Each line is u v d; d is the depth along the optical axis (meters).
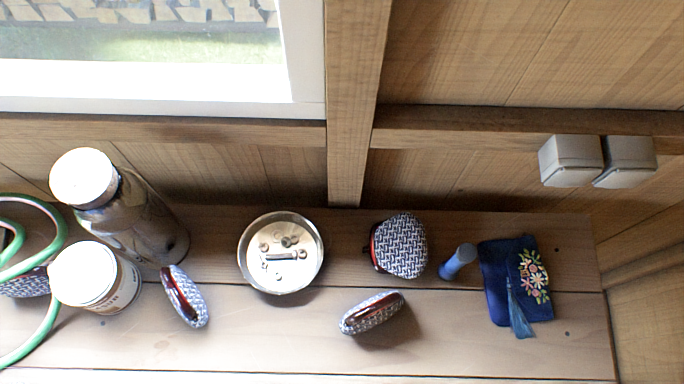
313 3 0.472
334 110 0.633
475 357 0.889
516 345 0.897
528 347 0.896
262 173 0.938
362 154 0.754
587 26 0.537
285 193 1.039
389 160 0.871
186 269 0.933
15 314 0.902
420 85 0.650
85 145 0.839
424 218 0.973
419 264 0.899
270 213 0.930
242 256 0.913
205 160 0.887
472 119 0.686
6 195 0.961
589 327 0.909
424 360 0.886
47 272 0.844
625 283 1.639
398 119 0.684
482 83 0.645
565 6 0.511
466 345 0.895
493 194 1.016
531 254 0.940
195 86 0.645
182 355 0.883
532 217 0.977
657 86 0.643
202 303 0.870
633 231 1.237
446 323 0.908
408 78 0.635
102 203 0.650
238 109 0.660
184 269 0.933
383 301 0.817
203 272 0.932
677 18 0.524
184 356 0.882
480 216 0.976
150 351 0.884
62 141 0.827
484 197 1.034
